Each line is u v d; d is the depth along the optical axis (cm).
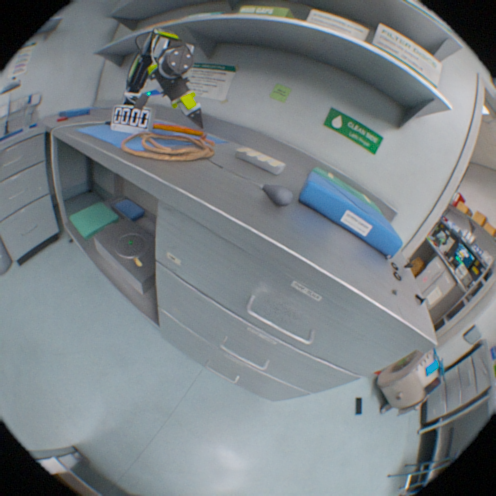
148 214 124.3
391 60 19.9
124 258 81.2
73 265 91.4
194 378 77.1
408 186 55.8
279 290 31.2
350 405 80.4
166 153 37.0
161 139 48.1
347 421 70.3
